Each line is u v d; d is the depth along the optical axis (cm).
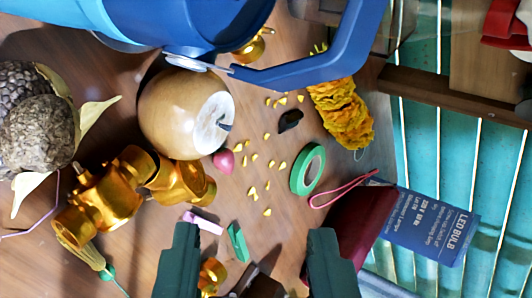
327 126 72.3
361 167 92.1
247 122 58.8
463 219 85.5
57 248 43.5
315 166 75.0
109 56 40.5
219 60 51.0
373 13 14.3
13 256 40.2
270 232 73.3
